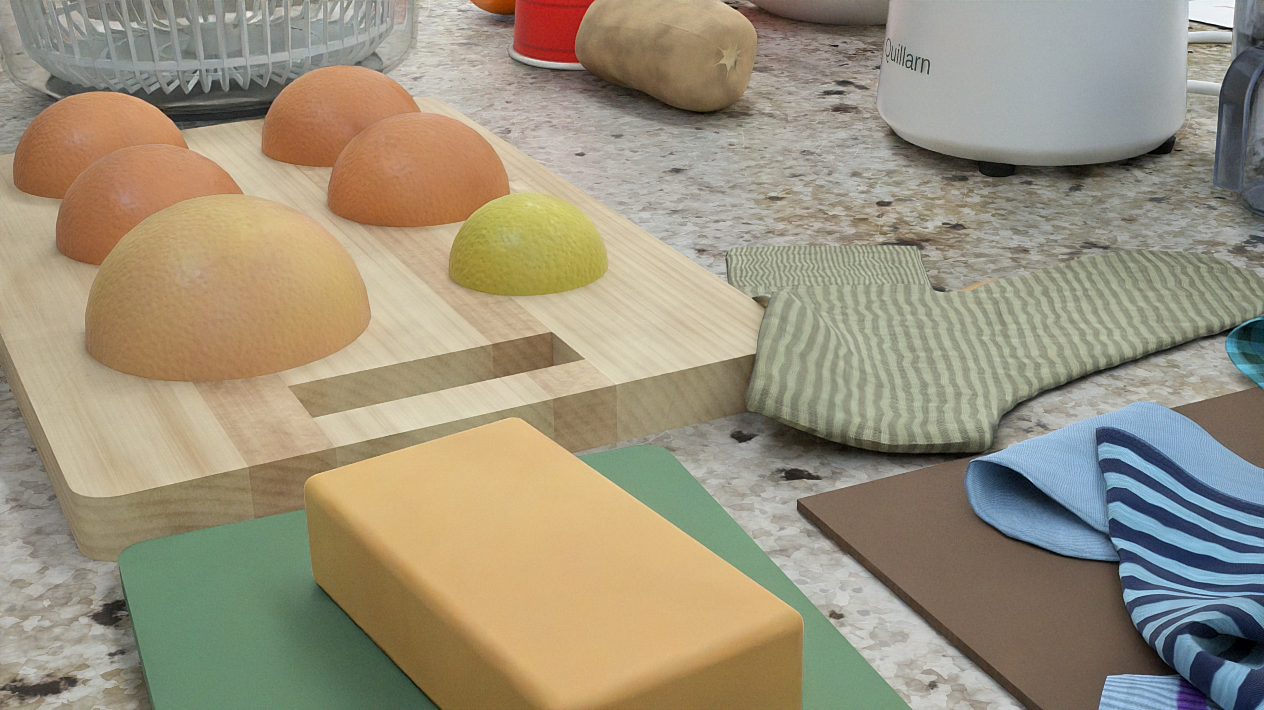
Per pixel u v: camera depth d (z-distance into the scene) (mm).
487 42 1034
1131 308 624
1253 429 536
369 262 636
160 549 467
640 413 542
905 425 527
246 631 429
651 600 379
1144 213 733
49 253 650
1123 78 761
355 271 579
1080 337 600
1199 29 1036
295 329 547
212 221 554
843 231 718
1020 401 560
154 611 438
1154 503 471
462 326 578
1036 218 729
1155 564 452
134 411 521
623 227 667
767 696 375
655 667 356
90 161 706
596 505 419
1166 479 483
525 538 405
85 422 515
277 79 899
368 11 915
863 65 970
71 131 710
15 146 849
